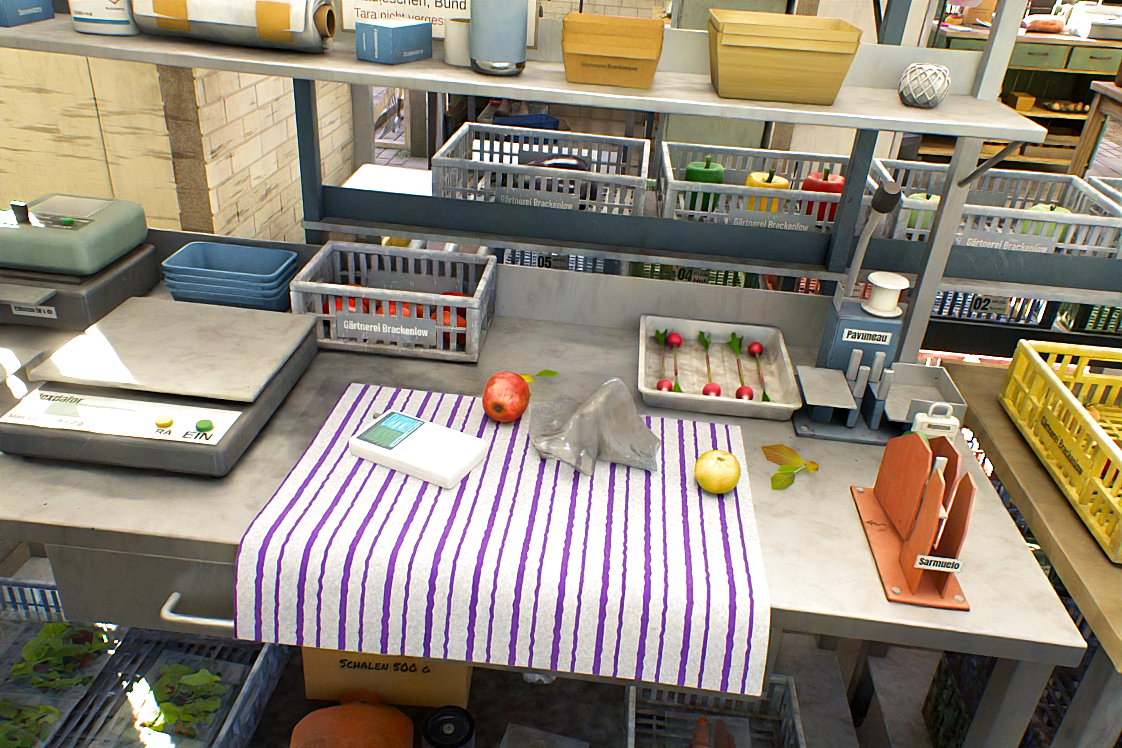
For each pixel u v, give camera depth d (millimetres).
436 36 1383
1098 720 1047
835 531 1116
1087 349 1369
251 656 1721
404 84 1215
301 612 1015
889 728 1689
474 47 1239
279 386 1245
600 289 1568
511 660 1008
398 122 6335
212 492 1100
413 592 1000
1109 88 4851
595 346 1529
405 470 1148
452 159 1630
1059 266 1571
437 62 1317
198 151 2738
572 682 1730
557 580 998
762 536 1097
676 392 1332
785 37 1166
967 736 1128
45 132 2842
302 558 1011
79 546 1048
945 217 1419
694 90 1261
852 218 1535
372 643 1016
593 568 1012
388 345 1432
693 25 4246
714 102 1194
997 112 1250
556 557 1024
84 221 1424
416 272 1587
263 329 1315
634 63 1222
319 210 1626
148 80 2730
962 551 1099
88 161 2874
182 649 1723
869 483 1216
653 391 1330
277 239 3366
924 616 992
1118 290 1582
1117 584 1066
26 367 1292
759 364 1476
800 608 990
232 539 1026
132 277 1518
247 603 1020
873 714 1986
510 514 1094
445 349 1450
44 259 1398
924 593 1017
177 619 1047
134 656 1704
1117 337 2017
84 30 1290
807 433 1306
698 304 1564
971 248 1571
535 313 1603
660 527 1092
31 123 2833
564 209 1608
